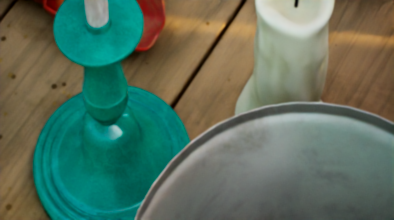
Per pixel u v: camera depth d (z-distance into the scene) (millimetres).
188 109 663
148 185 619
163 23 679
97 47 535
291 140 571
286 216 605
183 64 682
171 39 693
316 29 555
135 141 610
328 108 562
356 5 709
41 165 631
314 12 562
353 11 706
